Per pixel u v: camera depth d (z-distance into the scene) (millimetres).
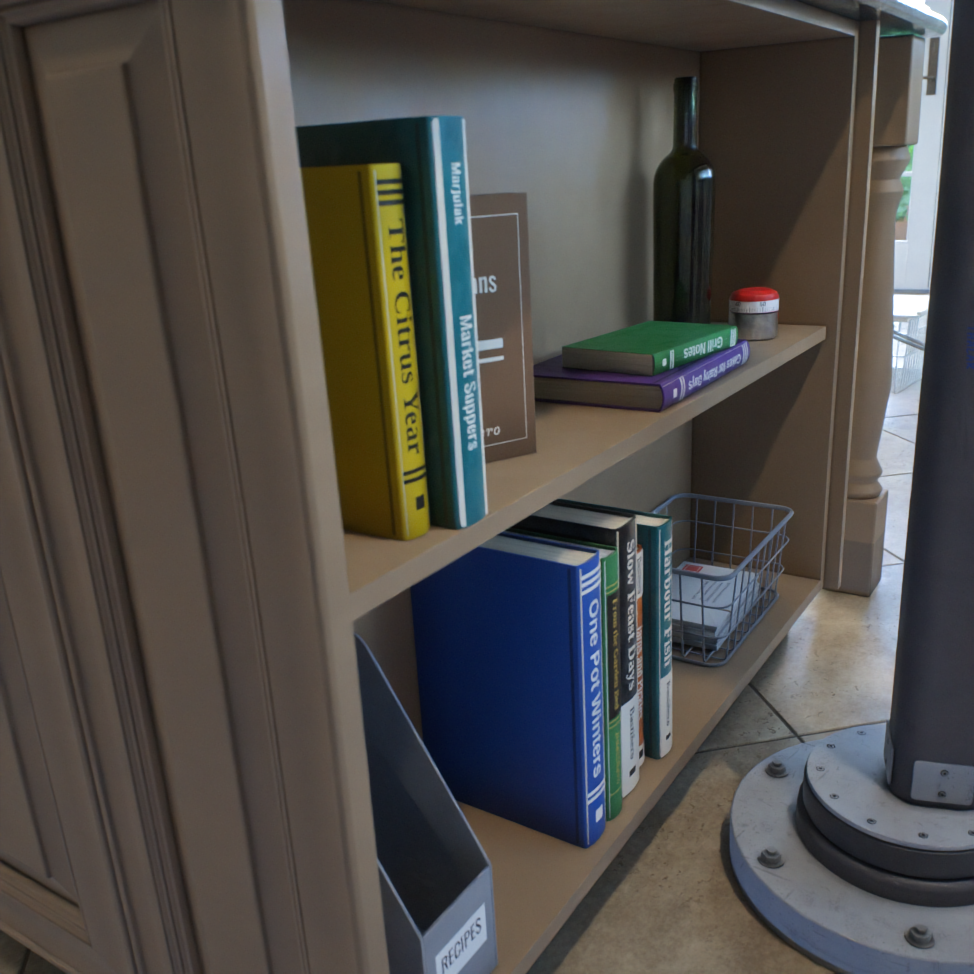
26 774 755
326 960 598
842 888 948
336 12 752
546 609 850
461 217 606
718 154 1342
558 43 1019
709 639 1248
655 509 1393
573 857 902
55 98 492
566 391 985
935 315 828
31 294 551
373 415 623
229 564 543
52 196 533
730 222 1361
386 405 615
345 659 517
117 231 496
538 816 932
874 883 934
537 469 780
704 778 1200
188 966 705
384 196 575
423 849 791
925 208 4781
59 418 573
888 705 1337
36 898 813
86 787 693
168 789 658
